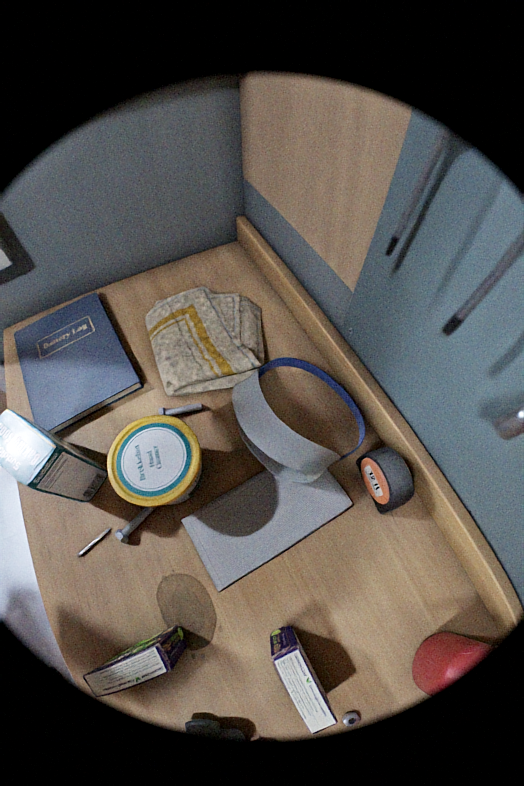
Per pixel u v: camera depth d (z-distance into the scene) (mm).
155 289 513
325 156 279
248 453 386
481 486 261
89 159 341
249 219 523
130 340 465
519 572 243
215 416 409
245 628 302
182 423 316
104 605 308
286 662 232
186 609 309
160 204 447
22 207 345
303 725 255
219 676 280
